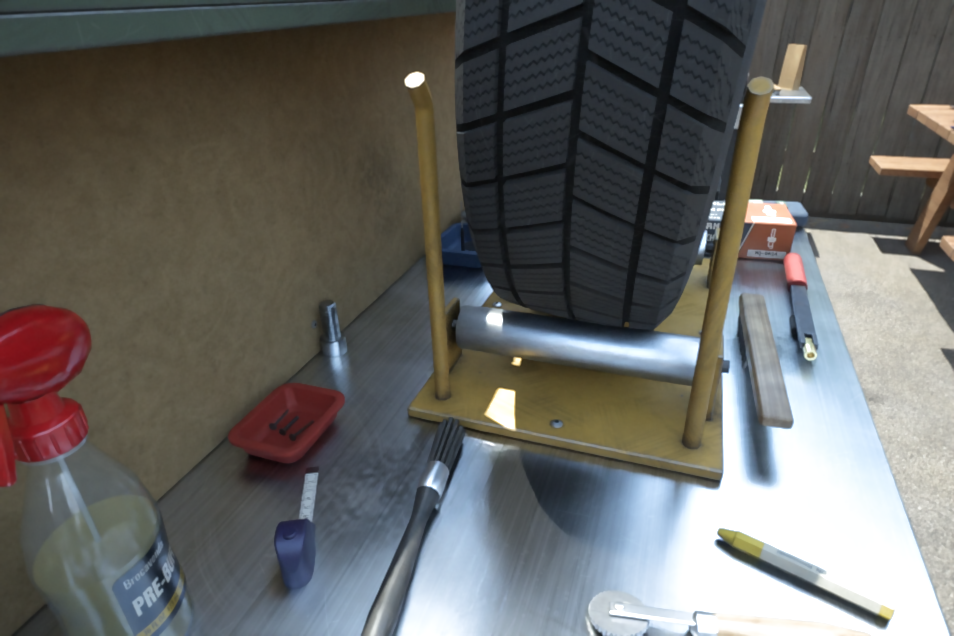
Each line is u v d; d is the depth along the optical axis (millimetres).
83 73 401
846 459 537
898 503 490
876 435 564
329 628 406
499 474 531
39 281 392
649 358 561
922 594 418
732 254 447
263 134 575
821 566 439
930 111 2578
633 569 441
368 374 677
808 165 3502
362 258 789
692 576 435
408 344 733
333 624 409
